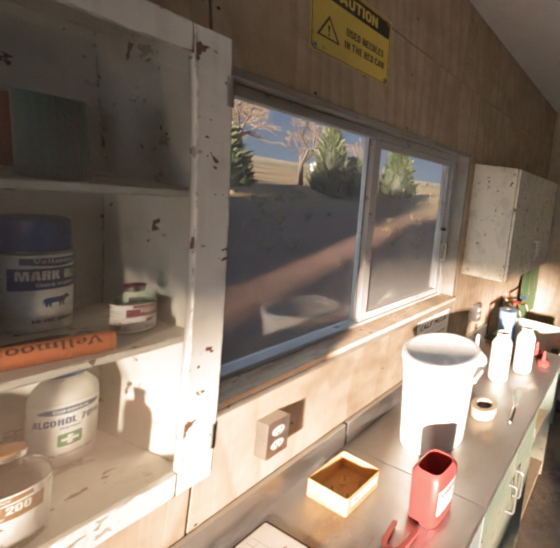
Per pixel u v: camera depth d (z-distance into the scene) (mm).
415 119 1401
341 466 1220
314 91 972
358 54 1086
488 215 1951
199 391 582
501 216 1927
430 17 1378
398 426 1460
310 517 1044
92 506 556
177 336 575
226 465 942
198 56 505
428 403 1284
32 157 437
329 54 995
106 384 678
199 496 899
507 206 1912
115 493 524
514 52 2110
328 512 1064
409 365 1281
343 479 1170
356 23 1061
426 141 1487
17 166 437
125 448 655
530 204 2129
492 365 1920
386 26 1173
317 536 996
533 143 2868
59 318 562
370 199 1342
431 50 1419
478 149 1966
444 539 1029
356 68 1088
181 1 701
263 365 1037
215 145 538
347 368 1287
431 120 1503
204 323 568
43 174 442
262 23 829
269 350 1100
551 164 3439
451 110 1636
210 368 589
